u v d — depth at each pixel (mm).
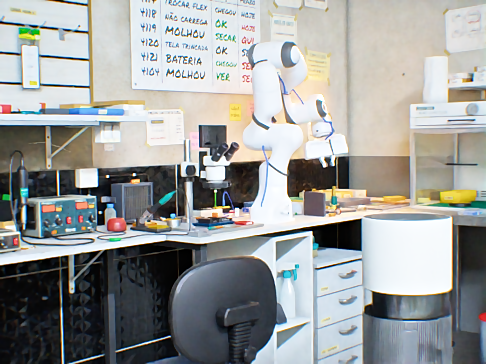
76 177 2864
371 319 2028
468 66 3741
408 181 3995
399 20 3982
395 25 4000
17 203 2545
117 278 3035
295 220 3050
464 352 3398
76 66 2849
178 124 3268
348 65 4209
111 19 2987
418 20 3909
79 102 2863
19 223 2529
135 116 2632
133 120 2626
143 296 3140
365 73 4138
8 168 2670
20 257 2219
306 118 3291
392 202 3692
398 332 1978
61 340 2846
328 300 3148
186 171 2847
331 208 3451
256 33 3624
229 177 3511
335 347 3195
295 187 3881
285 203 3022
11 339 2689
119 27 3018
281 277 3173
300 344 3123
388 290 1981
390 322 1985
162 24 3178
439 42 3837
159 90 3184
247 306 2157
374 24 4085
